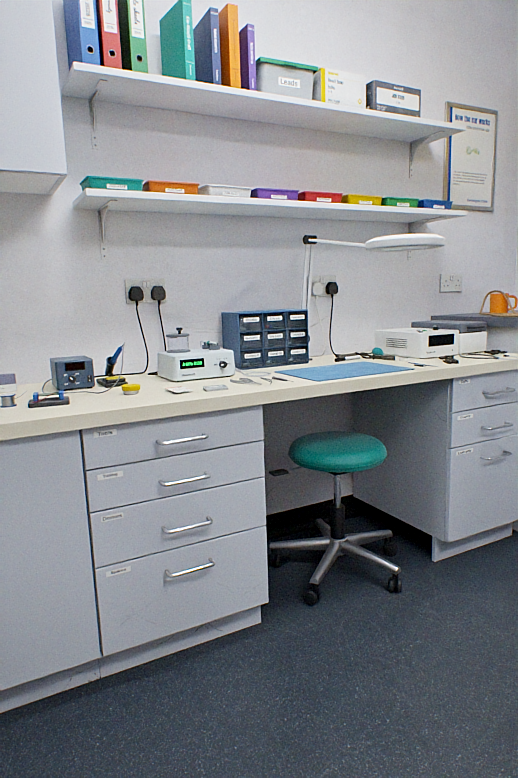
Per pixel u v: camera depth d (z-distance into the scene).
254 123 2.004
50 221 1.728
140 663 1.524
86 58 1.521
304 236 2.006
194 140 1.908
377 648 1.559
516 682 1.407
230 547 1.539
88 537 1.342
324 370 1.818
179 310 1.971
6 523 1.247
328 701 1.363
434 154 2.426
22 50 1.367
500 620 1.671
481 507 2.032
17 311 1.720
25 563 1.279
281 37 2.006
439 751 1.205
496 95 2.552
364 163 2.258
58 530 1.305
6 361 1.726
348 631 1.642
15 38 1.356
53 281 1.757
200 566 1.463
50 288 1.756
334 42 2.112
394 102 2.037
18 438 1.233
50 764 1.205
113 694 1.412
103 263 1.823
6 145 1.380
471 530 2.024
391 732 1.261
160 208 1.807
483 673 1.444
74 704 1.382
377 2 2.177
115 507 1.373
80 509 1.322
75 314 1.804
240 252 2.052
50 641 1.334
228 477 1.504
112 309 1.858
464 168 2.512
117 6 1.540
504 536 2.220
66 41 1.677
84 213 1.772
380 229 2.345
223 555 1.532
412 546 2.172
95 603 1.376
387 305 2.423
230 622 1.647
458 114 2.449
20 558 1.272
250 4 1.933
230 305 2.063
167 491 1.424
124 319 1.882
